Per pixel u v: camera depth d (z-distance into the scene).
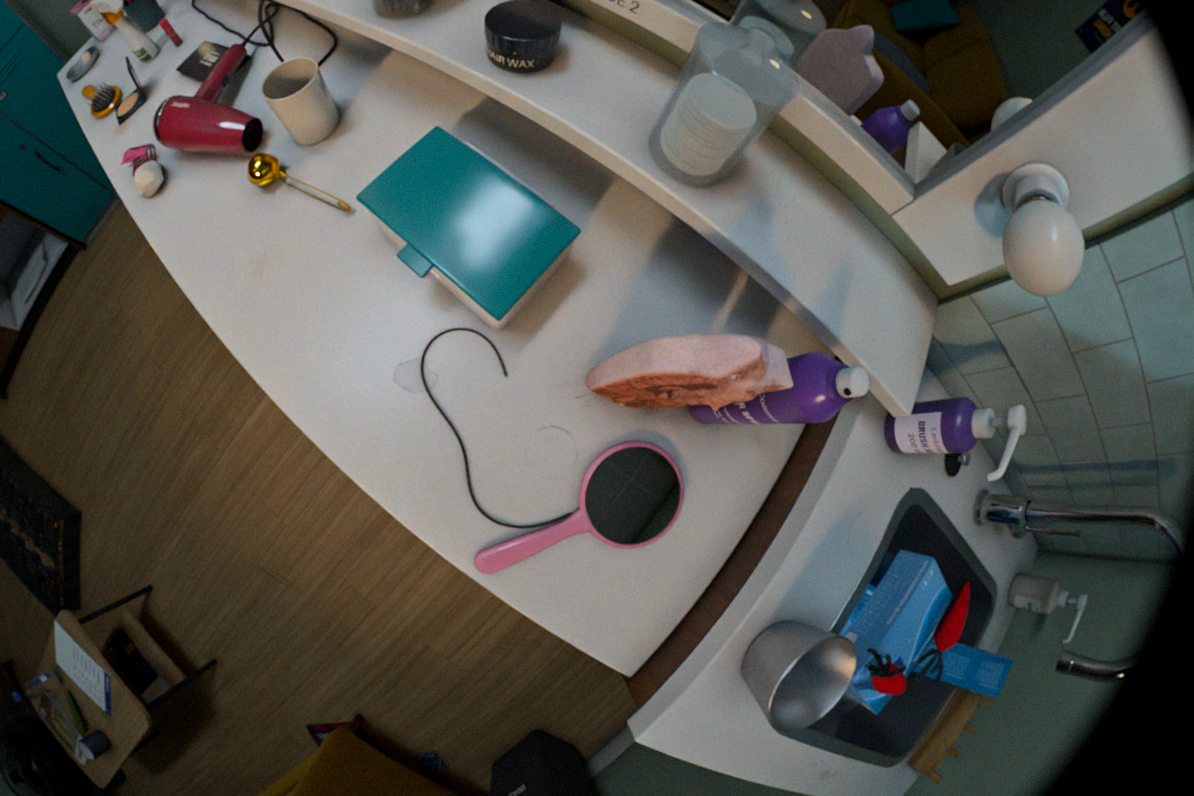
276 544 1.057
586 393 0.406
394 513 0.377
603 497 0.372
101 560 0.990
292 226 0.451
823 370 0.215
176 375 1.178
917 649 0.224
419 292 0.431
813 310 0.267
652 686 0.298
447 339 0.419
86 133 0.517
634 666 0.334
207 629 0.963
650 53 0.327
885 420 0.315
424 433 0.397
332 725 0.891
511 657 0.983
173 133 0.416
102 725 0.480
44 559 0.845
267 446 1.130
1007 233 0.118
